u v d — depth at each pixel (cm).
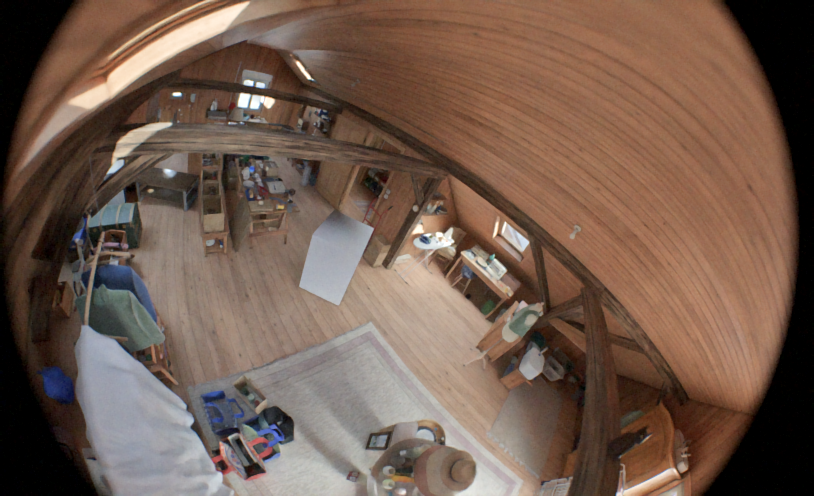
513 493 138.7
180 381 122.5
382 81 272.0
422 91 226.8
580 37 35.2
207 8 35.5
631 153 72.1
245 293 251.4
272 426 132.3
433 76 188.8
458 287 495.2
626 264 142.2
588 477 31.8
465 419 235.5
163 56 37.0
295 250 361.5
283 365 206.3
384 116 383.7
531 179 200.5
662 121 33.7
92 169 45.7
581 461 43.8
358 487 125.3
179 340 152.7
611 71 38.0
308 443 148.2
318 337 259.0
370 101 369.0
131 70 28.3
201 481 37.7
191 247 247.7
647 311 136.1
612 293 187.9
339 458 147.0
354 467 143.8
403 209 399.1
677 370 97.1
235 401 133.6
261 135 137.6
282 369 201.9
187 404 110.5
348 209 554.8
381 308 349.5
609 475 26.0
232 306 226.6
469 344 362.4
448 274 495.1
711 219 32.6
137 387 39.3
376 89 308.0
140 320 72.7
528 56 68.1
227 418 125.9
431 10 68.8
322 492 108.6
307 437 153.1
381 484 108.4
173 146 92.6
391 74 239.7
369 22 111.2
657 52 13.2
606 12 13.4
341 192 505.2
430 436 172.1
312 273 291.3
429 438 169.3
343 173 491.4
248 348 199.3
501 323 328.5
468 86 166.0
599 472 29.6
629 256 133.5
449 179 393.9
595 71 44.9
